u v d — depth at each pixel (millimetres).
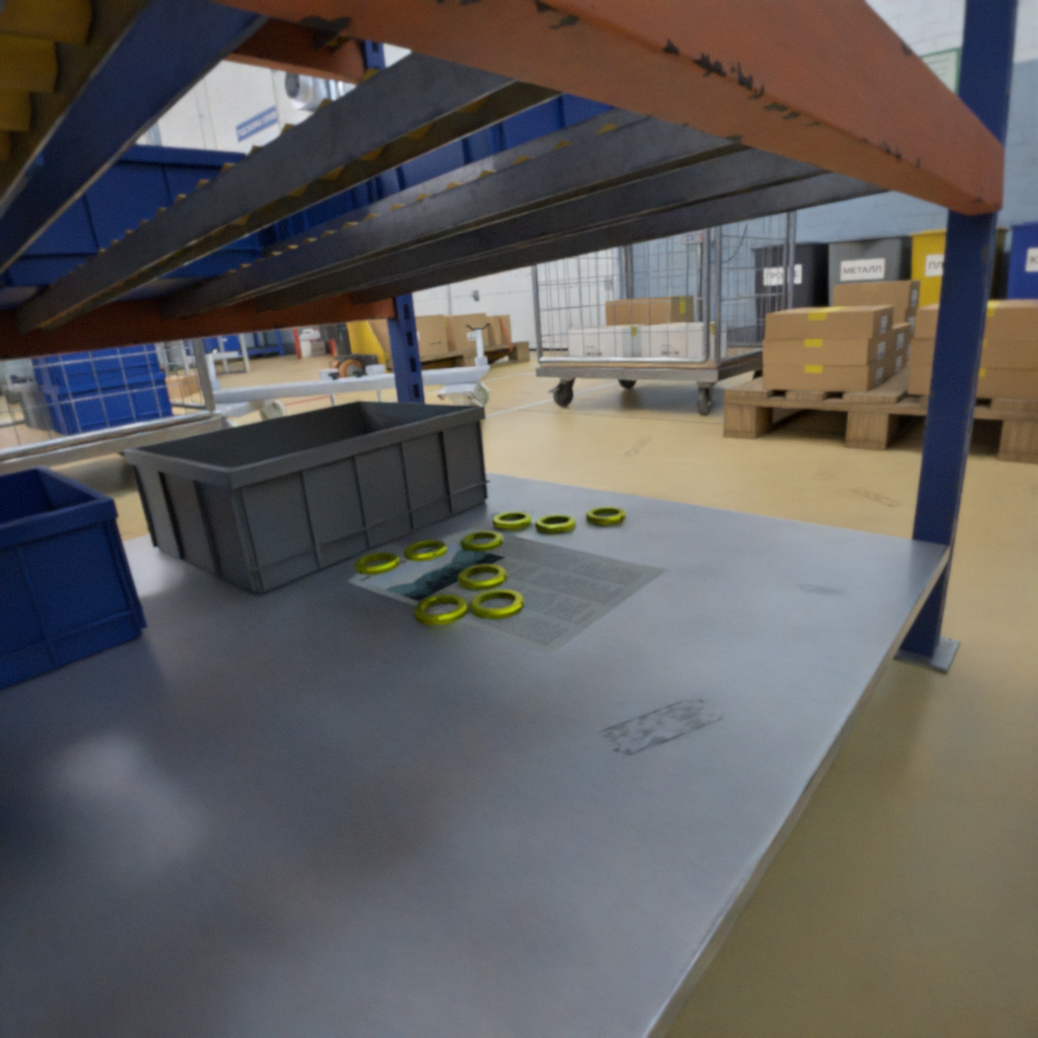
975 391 674
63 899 346
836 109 230
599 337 2581
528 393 3174
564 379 2664
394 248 590
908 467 1516
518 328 5639
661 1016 270
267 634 636
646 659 540
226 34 223
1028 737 618
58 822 404
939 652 764
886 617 572
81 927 329
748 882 331
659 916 315
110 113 303
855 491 1378
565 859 353
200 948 314
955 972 413
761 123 213
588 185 442
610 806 387
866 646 530
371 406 1111
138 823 400
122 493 1887
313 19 109
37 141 214
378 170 319
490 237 667
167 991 293
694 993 419
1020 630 803
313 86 6333
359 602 690
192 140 8620
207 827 394
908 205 3616
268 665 578
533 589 687
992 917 446
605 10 127
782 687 487
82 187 354
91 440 1759
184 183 748
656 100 177
